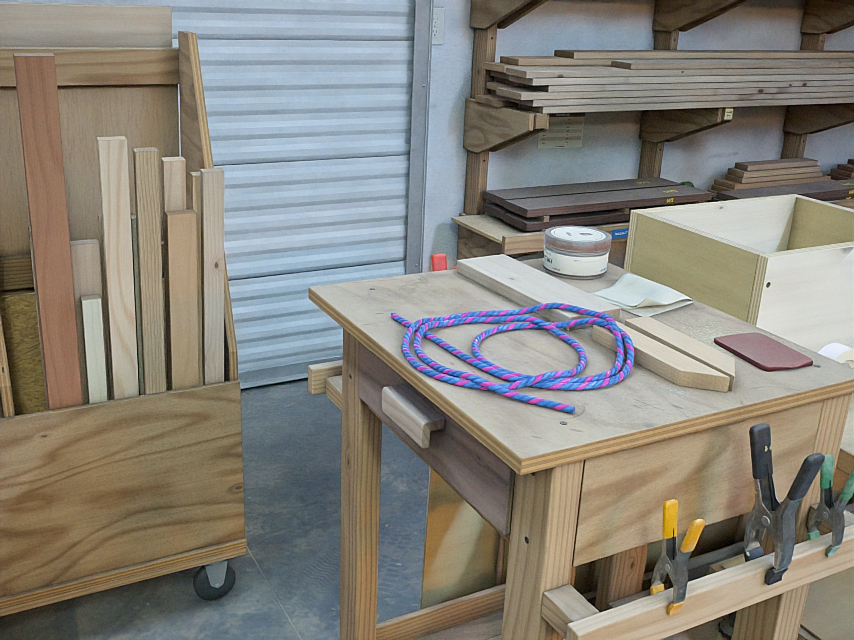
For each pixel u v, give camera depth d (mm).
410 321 1177
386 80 2898
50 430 1651
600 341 1127
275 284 2930
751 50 3475
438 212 3212
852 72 3416
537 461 860
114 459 1727
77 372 1643
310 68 2775
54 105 1425
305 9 2713
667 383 1025
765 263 1313
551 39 3198
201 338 1752
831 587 1606
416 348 1071
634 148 3535
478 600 1630
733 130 3751
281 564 2104
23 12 1692
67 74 1740
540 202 3000
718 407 971
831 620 1523
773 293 1337
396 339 1116
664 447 958
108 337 1683
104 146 1488
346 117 2883
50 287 1550
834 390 1047
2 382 1597
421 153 3010
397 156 3001
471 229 3027
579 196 3109
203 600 1972
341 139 2899
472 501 1038
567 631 870
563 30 3209
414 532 2247
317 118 2838
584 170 3455
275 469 2504
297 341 3039
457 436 1049
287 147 2819
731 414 973
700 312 1255
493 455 982
